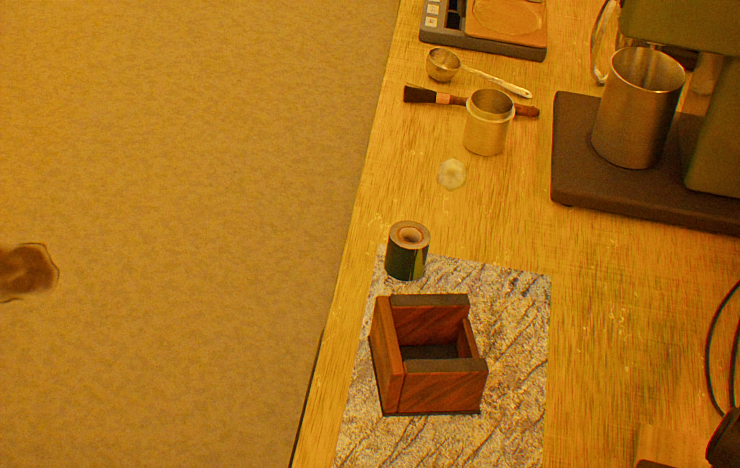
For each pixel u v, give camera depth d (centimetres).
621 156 154.8
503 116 158.4
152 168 295.5
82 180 290.7
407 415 126.2
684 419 127.1
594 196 151.6
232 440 231.8
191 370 245.4
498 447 123.4
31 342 249.2
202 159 299.1
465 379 123.6
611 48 184.7
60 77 323.4
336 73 330.7
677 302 141.4
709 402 129.1
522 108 168.2
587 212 153.9
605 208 152.1
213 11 352.4
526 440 124.2
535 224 151.7
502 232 150.3
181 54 334.4
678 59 179.9
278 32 345.3
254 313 258.9
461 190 156.4
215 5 355.1
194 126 309.3
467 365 123.5
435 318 131.4
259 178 294.3
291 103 318.9
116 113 312.1
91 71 326.2
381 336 127.8
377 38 345.3
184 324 255.4
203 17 349.7
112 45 336.4
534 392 129.5
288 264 271.2
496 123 158.2
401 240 140.6
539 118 169.5
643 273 145.2
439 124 167.3
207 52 335.8
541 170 160.3
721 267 146.5
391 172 158.6
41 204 283.2
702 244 149.8
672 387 130.7
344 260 145.2
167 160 298.1
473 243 148.5
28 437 229.8
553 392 129.8
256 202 287.4
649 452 122.0
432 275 143.4
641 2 137.0
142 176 292.9
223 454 229.0
